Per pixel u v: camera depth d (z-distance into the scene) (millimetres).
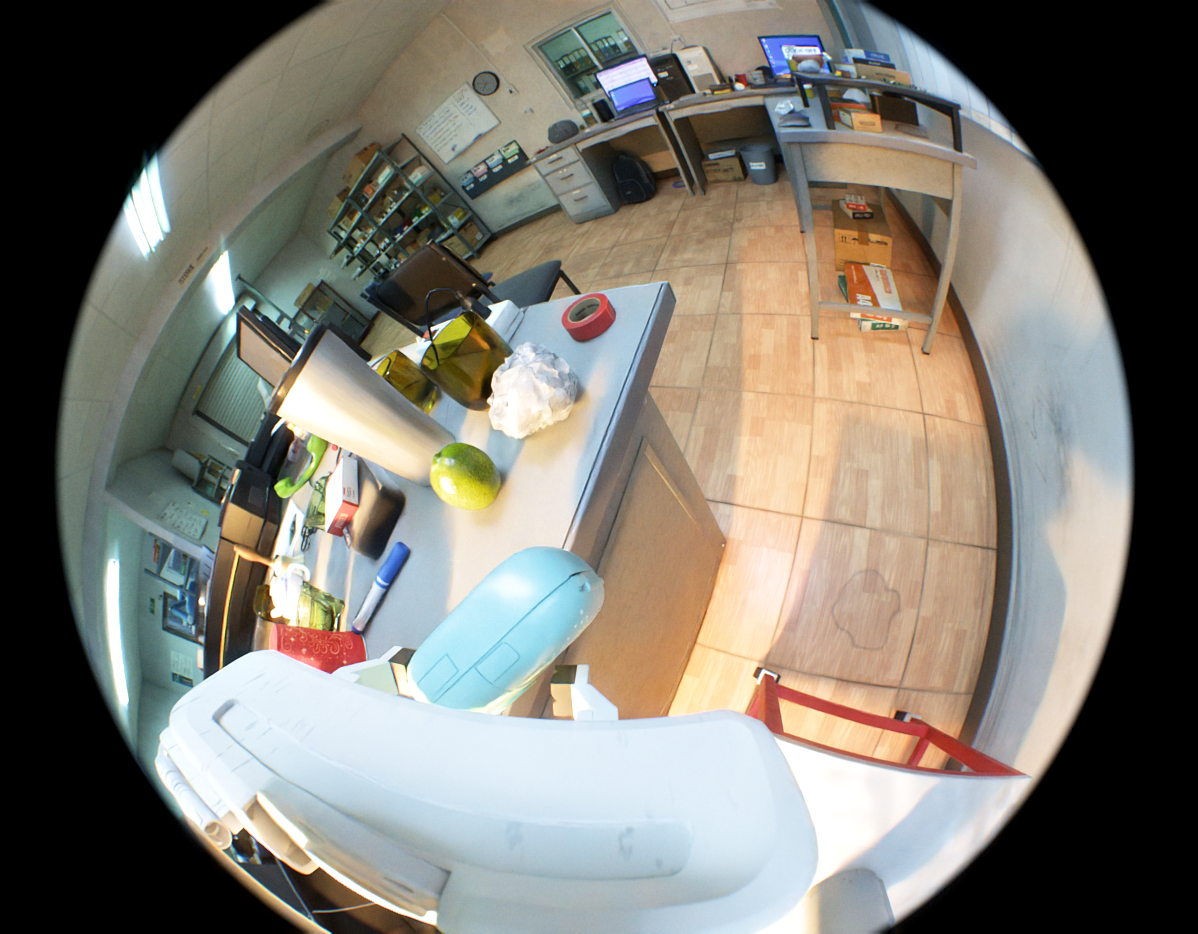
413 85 1355
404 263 737
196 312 1629
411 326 996
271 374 516
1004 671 231
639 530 360
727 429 1021
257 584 669
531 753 65
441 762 57
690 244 1552
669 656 574
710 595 840
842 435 821
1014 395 369
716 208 1631
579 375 297
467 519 288
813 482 820
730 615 790
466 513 292
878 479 718
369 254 4083
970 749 132
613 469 261
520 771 58
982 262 378
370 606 295
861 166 377
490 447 315
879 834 97
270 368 485
